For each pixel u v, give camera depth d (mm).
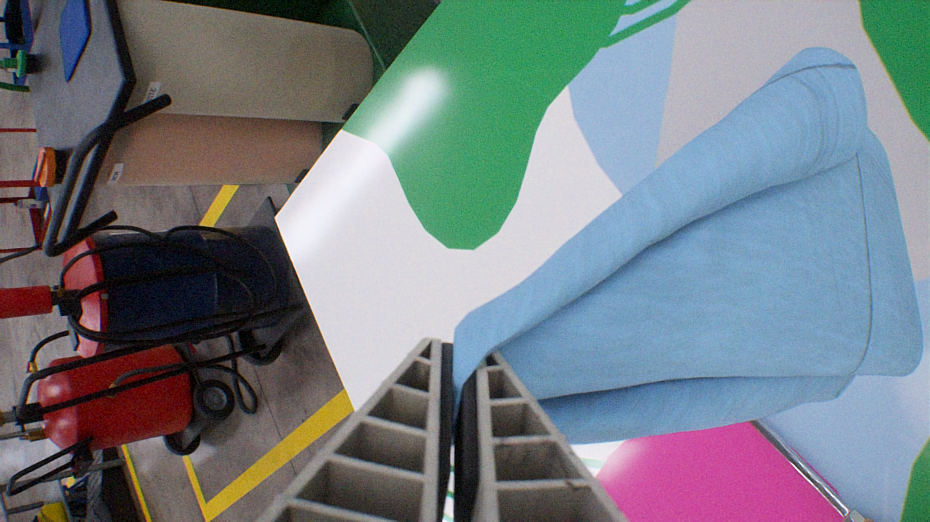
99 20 1061
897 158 433
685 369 152
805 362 183
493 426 103
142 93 1151
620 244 127
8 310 1754
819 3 459
